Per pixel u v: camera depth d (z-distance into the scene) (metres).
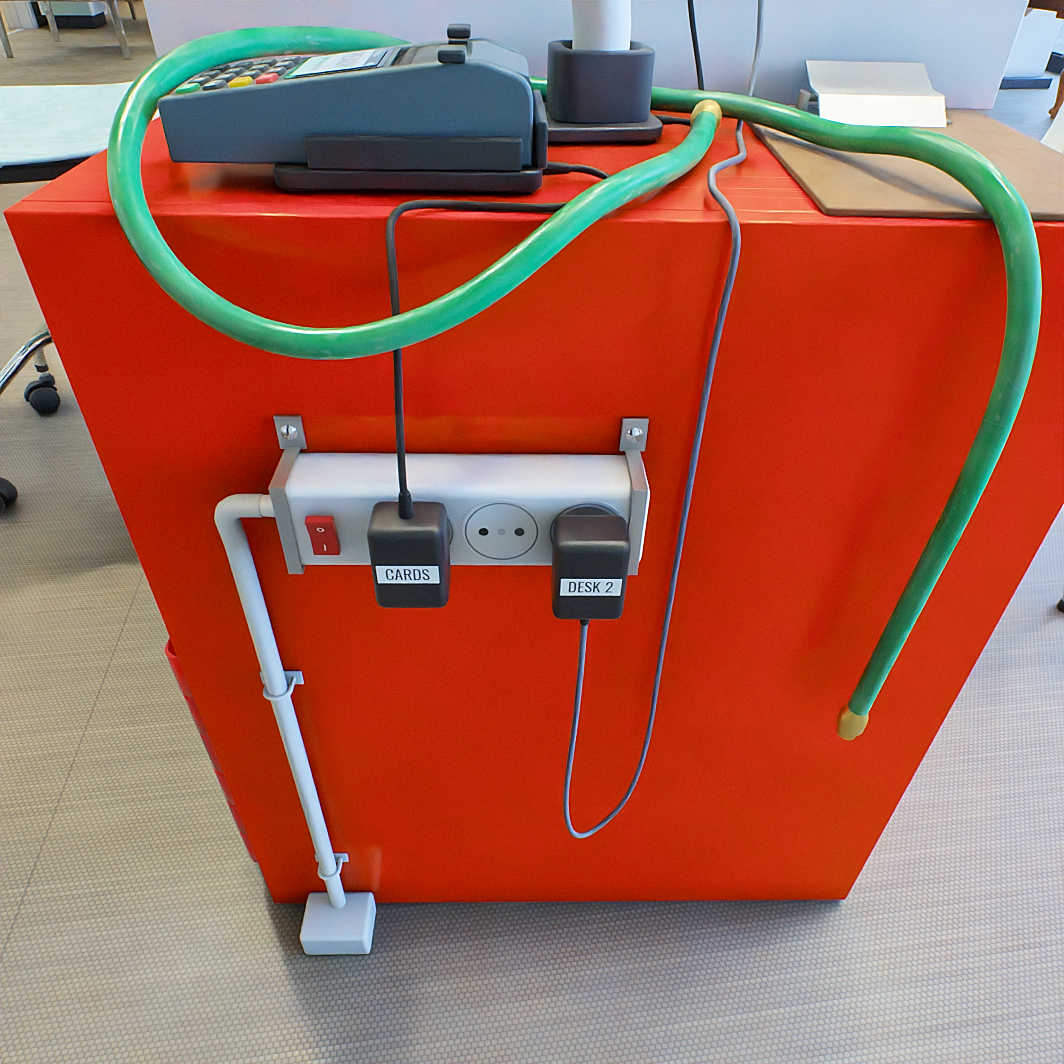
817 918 0.752
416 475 0.409
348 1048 0.660
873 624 0.521
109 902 0.752
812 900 0.766
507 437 0.425
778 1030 0.677
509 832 0.675
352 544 0.421
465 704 0.566
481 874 0.719
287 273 0.367
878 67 0.526
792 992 0.701
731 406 0.415
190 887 0.765
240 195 0.372
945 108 0.544
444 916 0.747
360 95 0.353
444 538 0.376
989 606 0.512
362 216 0.352
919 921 0.752
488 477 0.409
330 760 0.606
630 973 0.711
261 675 0.540
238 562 0.454
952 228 0.359
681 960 0.720
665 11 0.517
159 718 0.920
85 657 0.991
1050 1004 0.697
